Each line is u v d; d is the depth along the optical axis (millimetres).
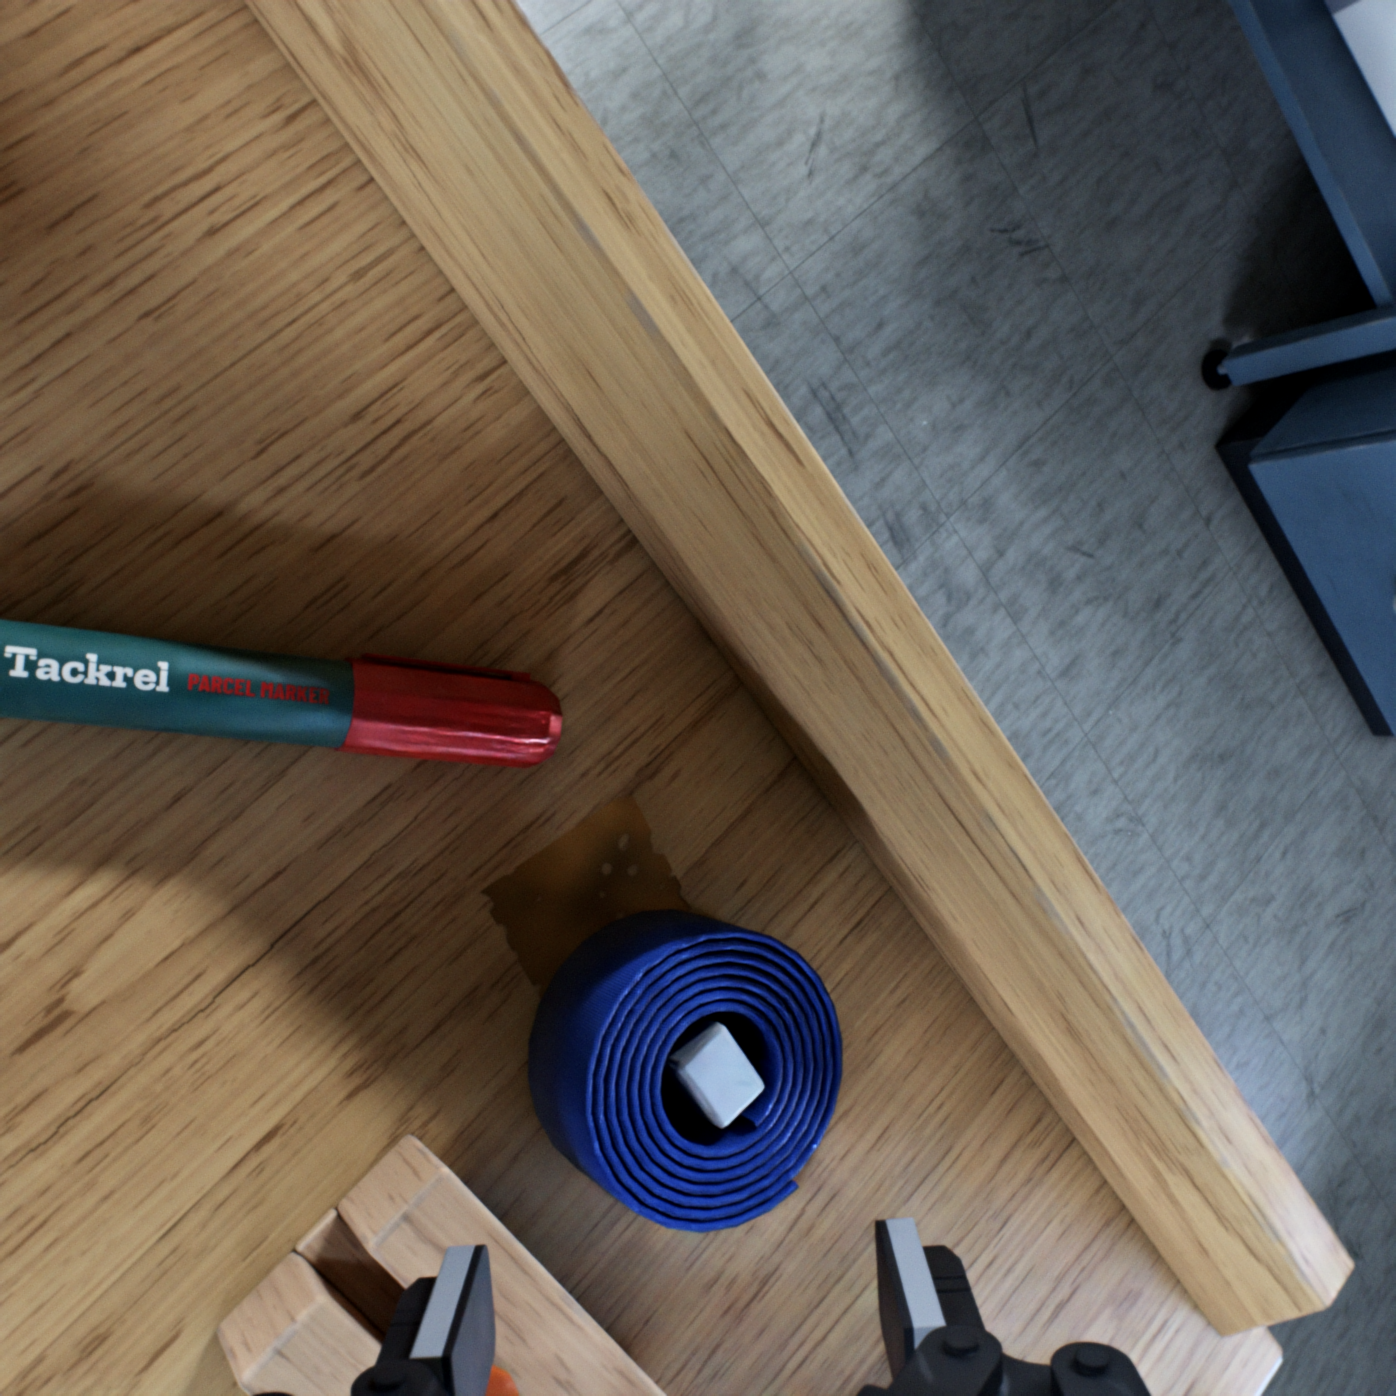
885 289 1451
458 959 347
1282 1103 1758
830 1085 359
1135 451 1622
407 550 339
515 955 354
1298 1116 1773
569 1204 362
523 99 278
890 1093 410
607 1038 328
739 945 344
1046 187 1552
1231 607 1701
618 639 366
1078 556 1583
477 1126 350
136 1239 313
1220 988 1702
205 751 318
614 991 330
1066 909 349
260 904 324
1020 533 1542
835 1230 402
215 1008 320
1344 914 1809
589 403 334
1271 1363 490
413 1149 331
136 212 309
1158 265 1635
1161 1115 383
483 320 343
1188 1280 459
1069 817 1583
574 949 362
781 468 307
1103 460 1599
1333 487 1506
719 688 381
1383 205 1457
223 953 320
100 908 308
